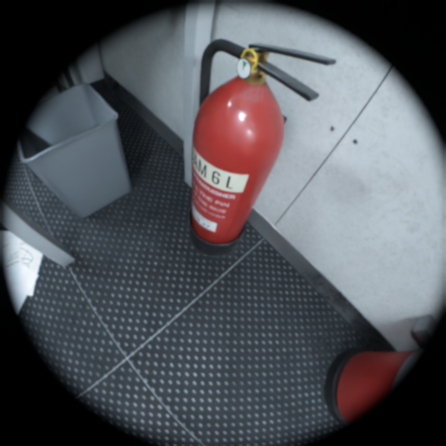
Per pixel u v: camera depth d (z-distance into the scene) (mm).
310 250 596
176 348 532
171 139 831
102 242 628
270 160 331
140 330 536
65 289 542
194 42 360
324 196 453
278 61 345
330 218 475
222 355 544
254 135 283
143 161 805
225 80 461
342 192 413
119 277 590
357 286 530
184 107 516
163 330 547
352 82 282
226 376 520
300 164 452
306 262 636
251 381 524
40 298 514
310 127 383
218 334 568
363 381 426
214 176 347
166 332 546
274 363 555
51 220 626
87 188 567
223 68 442
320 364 571
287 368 553
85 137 446
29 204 634
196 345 545
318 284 654
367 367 452
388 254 406
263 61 237
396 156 297
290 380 539
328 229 499
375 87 261
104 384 456
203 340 554
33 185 669
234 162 311
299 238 602
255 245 719
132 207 703
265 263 694
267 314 617
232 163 313
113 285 576
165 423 440
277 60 345
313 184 457
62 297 531
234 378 521
